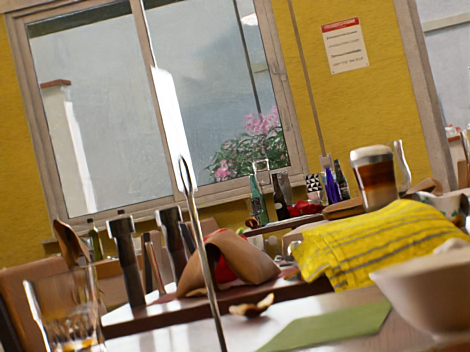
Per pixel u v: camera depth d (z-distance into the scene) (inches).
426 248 60.44
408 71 240.31
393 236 61.33
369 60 241.15
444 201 76.18
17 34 251.74
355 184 241.92
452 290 29.55
